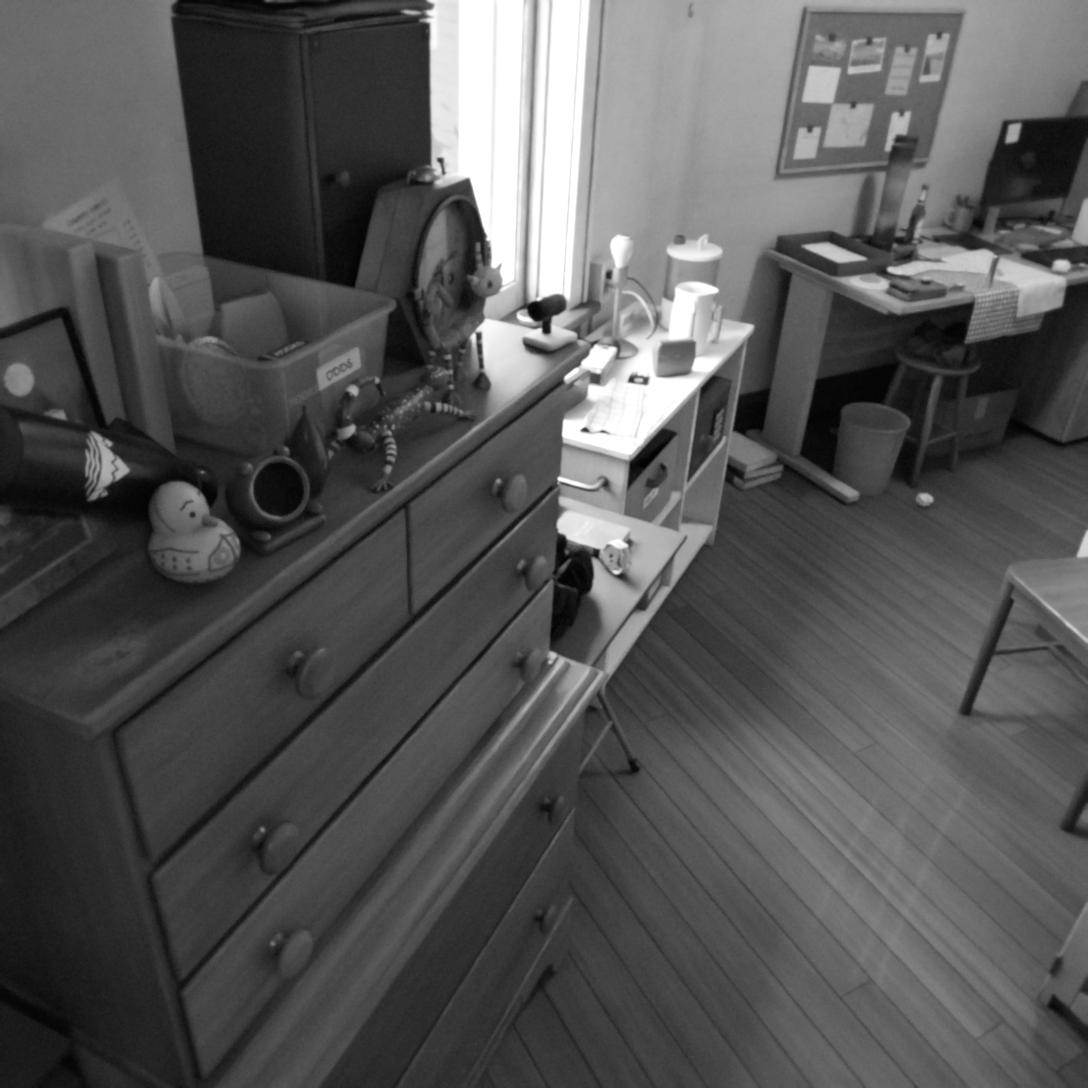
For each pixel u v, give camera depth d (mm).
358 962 1099
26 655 706
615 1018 1832
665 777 2352
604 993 1873
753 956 1957
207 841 846
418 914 1164
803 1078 1754
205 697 788
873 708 2599
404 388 1128
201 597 775
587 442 2165
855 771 2401
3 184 1101
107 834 767
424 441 1019
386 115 1112
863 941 1998
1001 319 3302
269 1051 1002
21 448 627
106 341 871
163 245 1329
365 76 1062
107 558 813
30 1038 943
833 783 2364
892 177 3317
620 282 2511
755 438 3853
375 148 1112
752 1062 1774
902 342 3636
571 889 2069
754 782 2354
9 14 1053
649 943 1969
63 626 736
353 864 1115
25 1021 957
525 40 2238
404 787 1181
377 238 1098
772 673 2700
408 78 1127
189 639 731
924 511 3502
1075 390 3873
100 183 1213
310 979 1065
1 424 617
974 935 2024
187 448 980
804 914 2046
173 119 1285
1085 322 3775
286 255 1115
